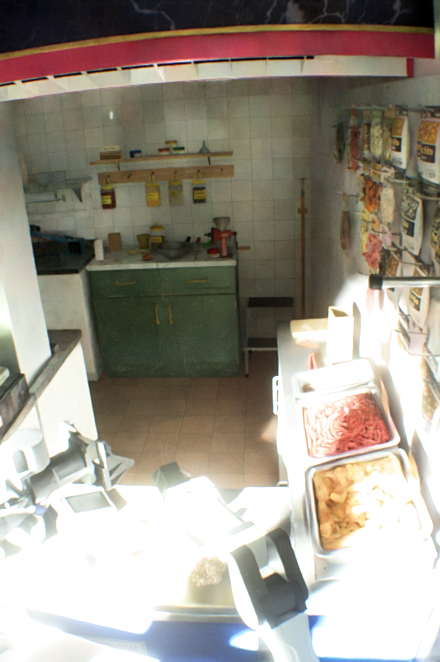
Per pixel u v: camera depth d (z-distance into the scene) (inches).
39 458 31.85
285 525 49.32
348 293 91.43
